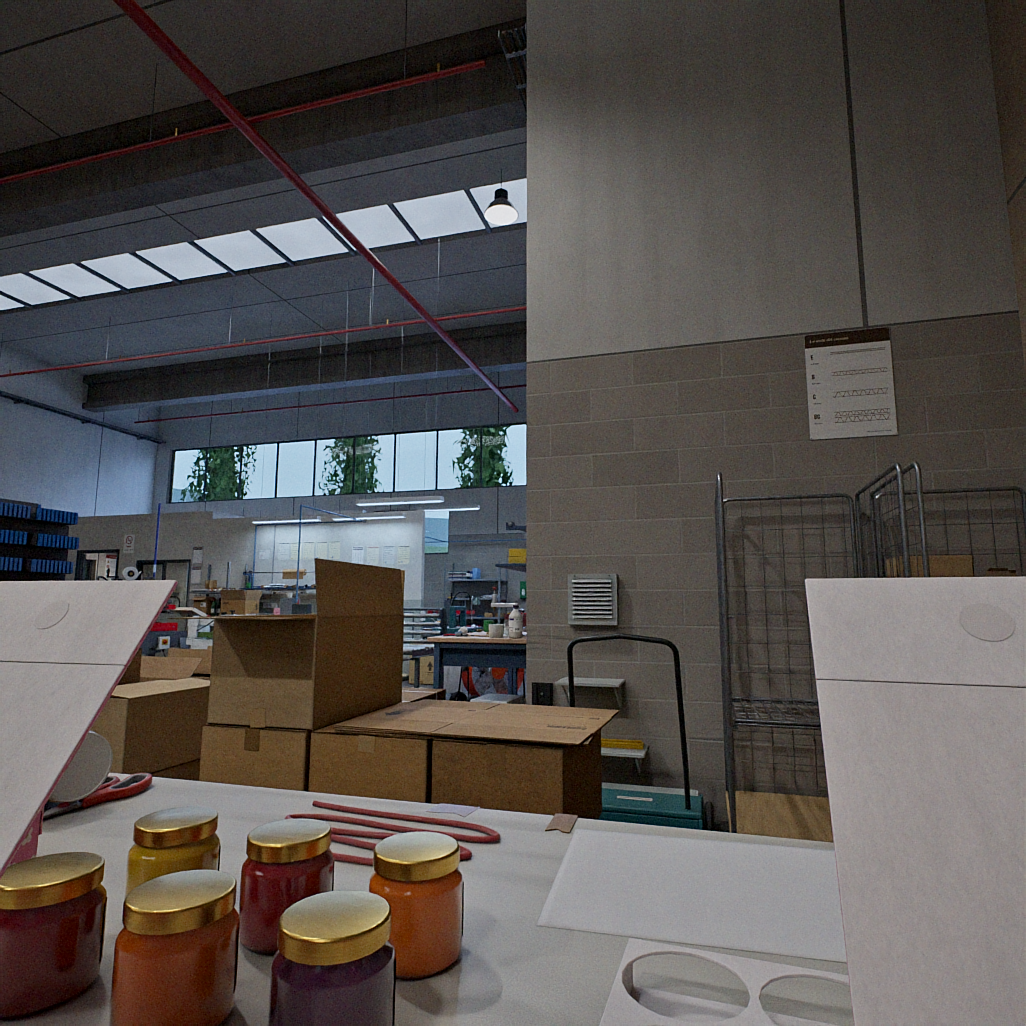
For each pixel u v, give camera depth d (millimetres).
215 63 6179
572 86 4218
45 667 249
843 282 3582
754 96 3864
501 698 4374
